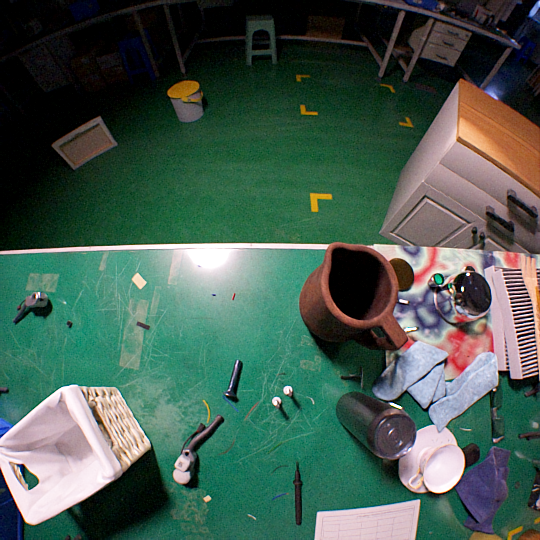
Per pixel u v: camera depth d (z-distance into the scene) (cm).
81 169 163.2
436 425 34.9
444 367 40.0
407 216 112.8
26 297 46.0
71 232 143.4
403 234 125.2
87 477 25.7
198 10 291.3
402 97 188.5
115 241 139.8
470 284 37.8
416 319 43.3
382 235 137.1
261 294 45.8
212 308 45.0
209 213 144.1
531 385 37.0
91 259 48.8
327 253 28.8
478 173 69.5
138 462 35.4
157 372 41.1
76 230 143.8
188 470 33.3
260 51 191.9
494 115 70.6
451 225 98.4
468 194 79.5
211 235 139.2
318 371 41.0
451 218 95.1
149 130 173.4
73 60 164.6
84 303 45.5
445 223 99.9
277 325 43.9
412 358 39.5
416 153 124.2
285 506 32.9
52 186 159.5
